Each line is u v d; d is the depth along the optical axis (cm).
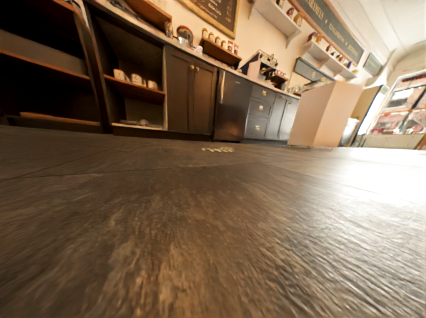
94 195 9.8
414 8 346.9
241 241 6.3
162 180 13.6
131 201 9.2
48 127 100.2
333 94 114.5
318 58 293.1
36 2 91.2
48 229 6.6
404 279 5.8
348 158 54.6
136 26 91.6
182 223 7.2
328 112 118.9
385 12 344.4
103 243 5.8
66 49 117.7
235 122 151.7
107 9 84.1
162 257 5.3
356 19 320.4
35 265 5.1
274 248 6.2
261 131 186.1
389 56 457.7
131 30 93.2
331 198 12.6
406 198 14.8
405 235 8.6
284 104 194.9
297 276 5.1
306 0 234.0
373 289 5.2
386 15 351.1
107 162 19.5
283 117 201.4
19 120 94.5
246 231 7.0
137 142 59.3
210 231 6.8
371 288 5.2
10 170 14.1
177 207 8.8
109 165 17.9
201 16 160.2
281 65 249.2
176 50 106.2
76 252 5.5
